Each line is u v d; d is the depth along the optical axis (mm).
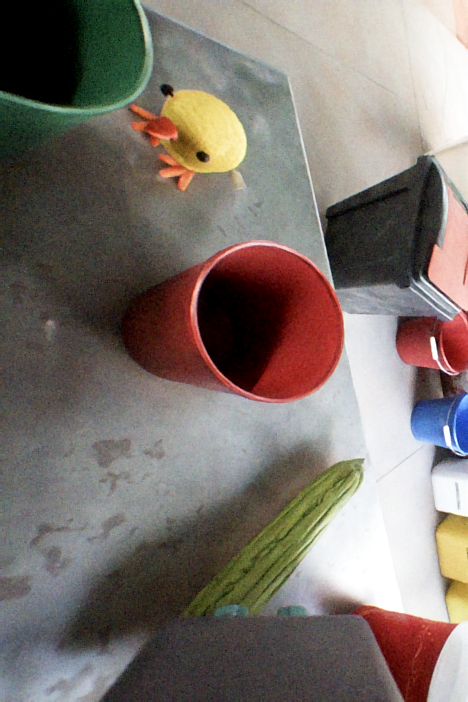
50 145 172
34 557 167
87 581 182
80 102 144
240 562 227
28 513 165
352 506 336
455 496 1753
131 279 197
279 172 273
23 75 157
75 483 178
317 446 302
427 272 966
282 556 239
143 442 202
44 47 146
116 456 192
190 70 222
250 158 254
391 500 1555
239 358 232
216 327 231
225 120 186
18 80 159
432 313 1104
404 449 1632
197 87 225
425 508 1775
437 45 1871
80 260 180
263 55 1062
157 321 161
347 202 1201
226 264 183
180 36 217
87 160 182
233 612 133
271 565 233
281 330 222
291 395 182
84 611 181
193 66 223
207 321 226
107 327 189
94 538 184
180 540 217
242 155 210
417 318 1718
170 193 213
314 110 1216
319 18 1234
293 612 141
